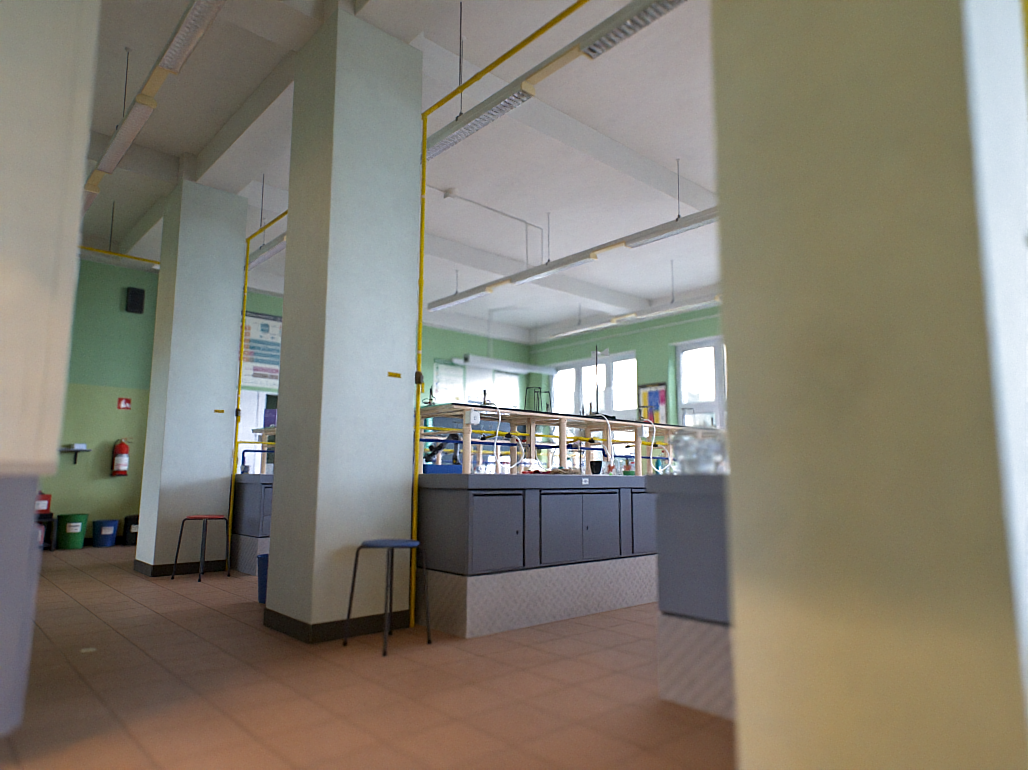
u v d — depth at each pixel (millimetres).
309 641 3407
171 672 2926
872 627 1452
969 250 1384
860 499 1493
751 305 1736
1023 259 1596
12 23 2160
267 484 5938
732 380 1756
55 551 7596
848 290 1556
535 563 3922
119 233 8294
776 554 1624
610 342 12029
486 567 3672
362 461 3706
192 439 5982
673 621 2601
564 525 4117
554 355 13083
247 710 2452
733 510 1719
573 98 5262
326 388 3602
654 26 4432
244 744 2145
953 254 1405
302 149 4099
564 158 5681
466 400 12397
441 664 3052
